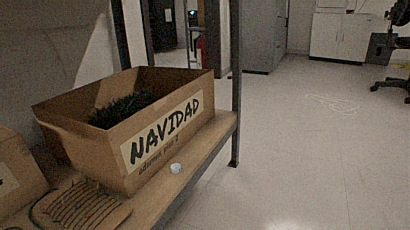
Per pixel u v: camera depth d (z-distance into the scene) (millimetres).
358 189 684
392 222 554
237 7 606
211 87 687
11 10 513
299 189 720
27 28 552
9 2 507
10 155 348
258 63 2097
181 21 4119
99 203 381
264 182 770
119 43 867
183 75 739
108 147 353
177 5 3991
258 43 2004
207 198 716
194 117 614
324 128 1103
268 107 1391
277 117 1252
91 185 446
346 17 2369
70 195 398
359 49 2457
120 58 890
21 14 533
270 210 649
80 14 694
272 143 1004
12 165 353
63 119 401
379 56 2565
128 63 920
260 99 1525
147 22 1013
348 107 1343
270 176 797
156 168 481
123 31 852
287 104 1425
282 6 2187
